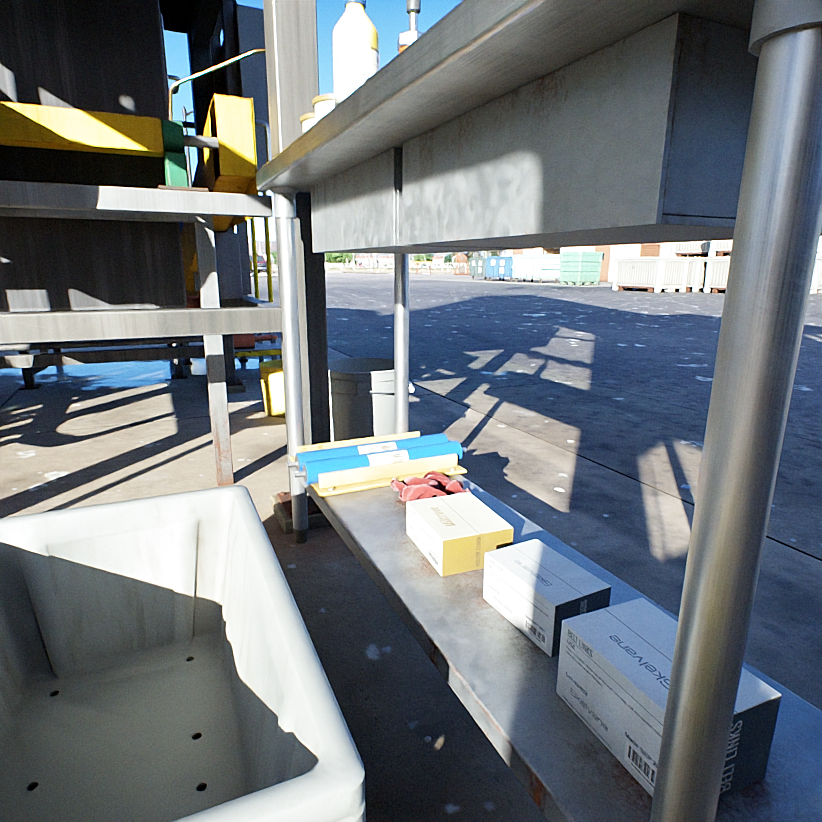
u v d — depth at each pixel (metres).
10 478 1.840
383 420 1.785
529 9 0.370
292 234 1.229
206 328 1.317
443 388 3.244
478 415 2.653
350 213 0.980
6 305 1.513
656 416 2.649
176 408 2.759
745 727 0.471
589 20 0.385
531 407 2.810
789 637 1.062
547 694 0.603
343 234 1.025
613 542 1.428
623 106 0.420
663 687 0.489
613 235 0.546
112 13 1.465
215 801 0.633
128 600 0.863
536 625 0.677
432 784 0.757
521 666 0.645
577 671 0.566
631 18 0.382
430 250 1.040
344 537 0.993
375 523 1.004
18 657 0.808
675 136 0.394
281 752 0.508
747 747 0.480
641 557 1.354
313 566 1.307
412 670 0.971
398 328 1.391
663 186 0.400
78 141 1.351
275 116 1.280
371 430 1.778
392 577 0.829
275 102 1.267
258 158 2.338
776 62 0.260
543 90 0.498
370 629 1.080
